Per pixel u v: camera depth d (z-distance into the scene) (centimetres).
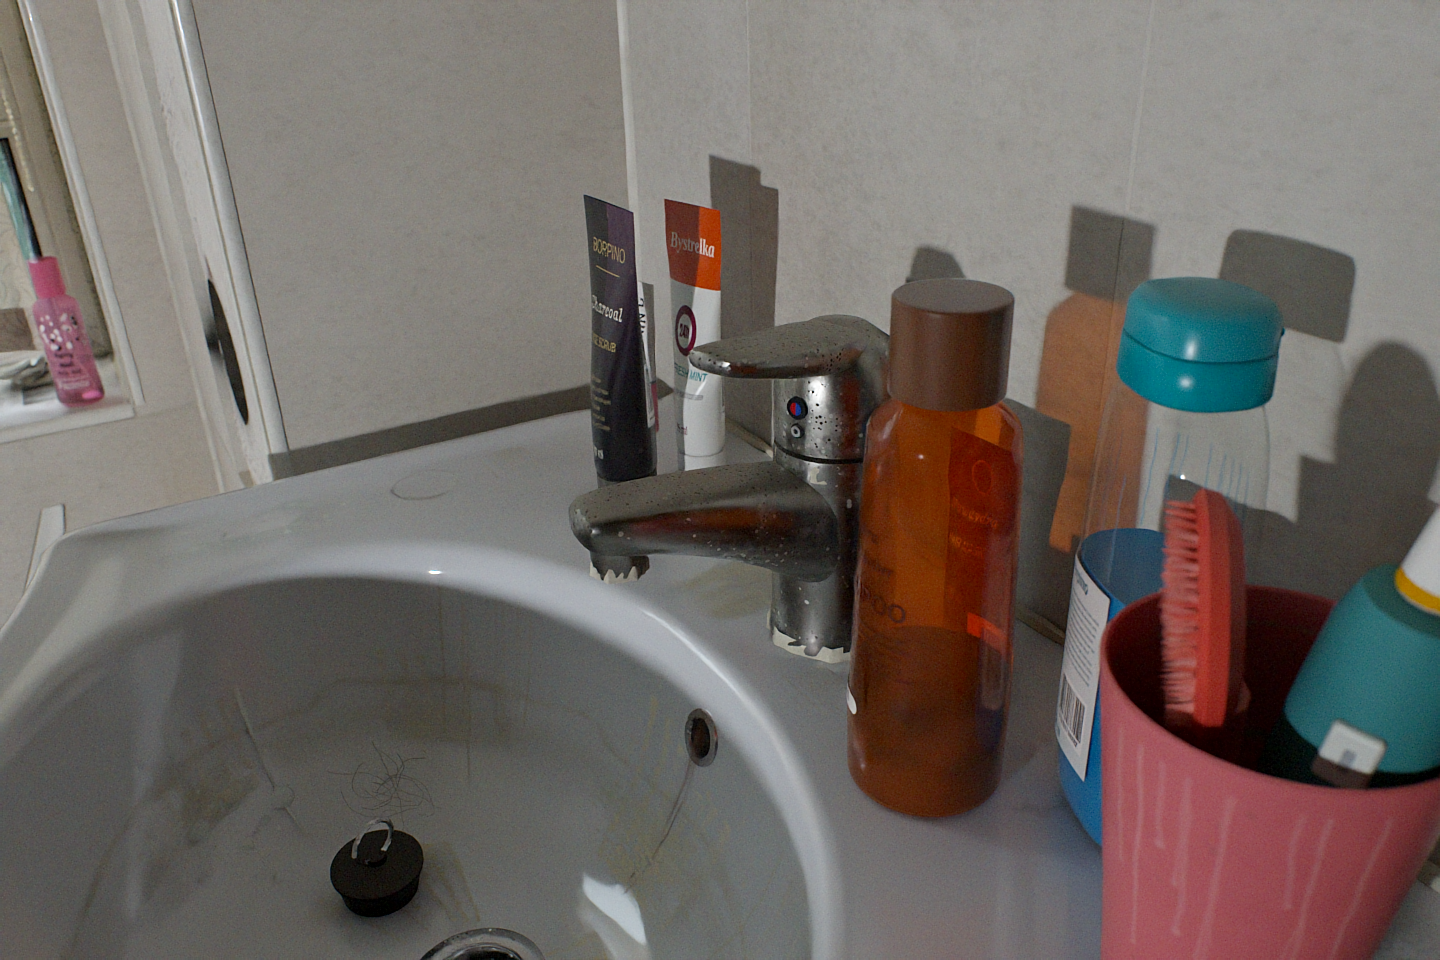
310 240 69.8
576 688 59.0
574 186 77.2
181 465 117.3
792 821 43.9
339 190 69.6
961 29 48.5
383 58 68.1
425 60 69.3
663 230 77.1
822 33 56.8
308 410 73.6
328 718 61.1
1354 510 38.2
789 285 65.1
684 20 68.0
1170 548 27.7
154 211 107.2
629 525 43.7
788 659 51.2
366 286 72.6
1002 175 48.5
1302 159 36.8
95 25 99.9
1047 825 41.5
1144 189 42.4
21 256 109.9
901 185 54.4
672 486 45.6
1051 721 46.8
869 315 59.2
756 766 47.8
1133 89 41.7
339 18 66.1
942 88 50.3
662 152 74.5
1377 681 23.9
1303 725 25.7
